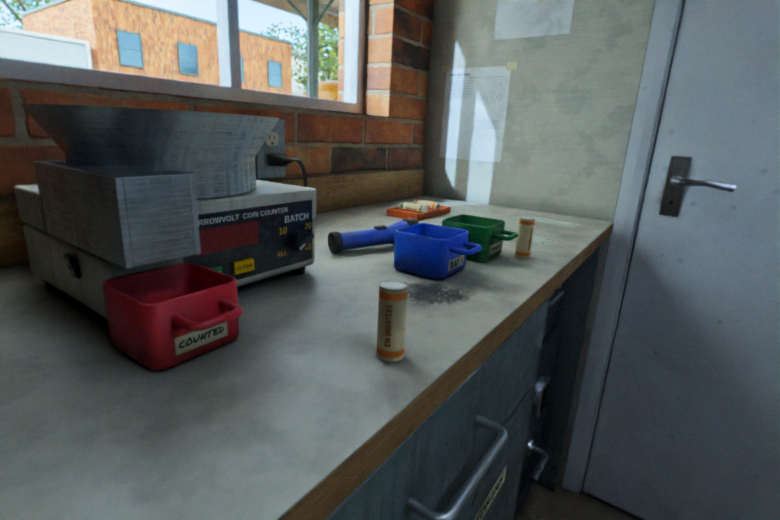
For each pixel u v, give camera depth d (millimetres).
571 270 776
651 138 1080
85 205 384
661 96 1058
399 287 376
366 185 1203
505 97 1266
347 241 721
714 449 1142
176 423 295
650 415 1219
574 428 1341
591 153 1162
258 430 292
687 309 1116
